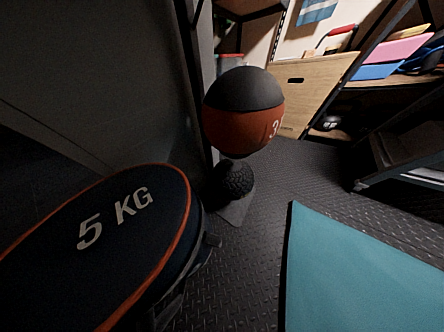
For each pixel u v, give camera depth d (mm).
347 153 855
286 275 396
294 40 976
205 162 560
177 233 122
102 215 142
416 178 484
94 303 93
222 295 389
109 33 165
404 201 609
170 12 214
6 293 105
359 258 446
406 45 609
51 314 93
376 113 975
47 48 137
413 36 615
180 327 356
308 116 900
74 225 136
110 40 167
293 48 1003
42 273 110
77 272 107
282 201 618
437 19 728
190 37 217
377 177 541
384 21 777
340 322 356
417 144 562
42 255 119
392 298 391
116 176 189
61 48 143
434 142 519
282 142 1045
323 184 689
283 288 396
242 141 206
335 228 514
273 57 1057
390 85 652
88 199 160
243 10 924
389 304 383
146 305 133
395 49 623
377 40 598
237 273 422
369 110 798
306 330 343
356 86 697
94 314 90
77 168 905
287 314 347
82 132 175
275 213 572
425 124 594
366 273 421
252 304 375
